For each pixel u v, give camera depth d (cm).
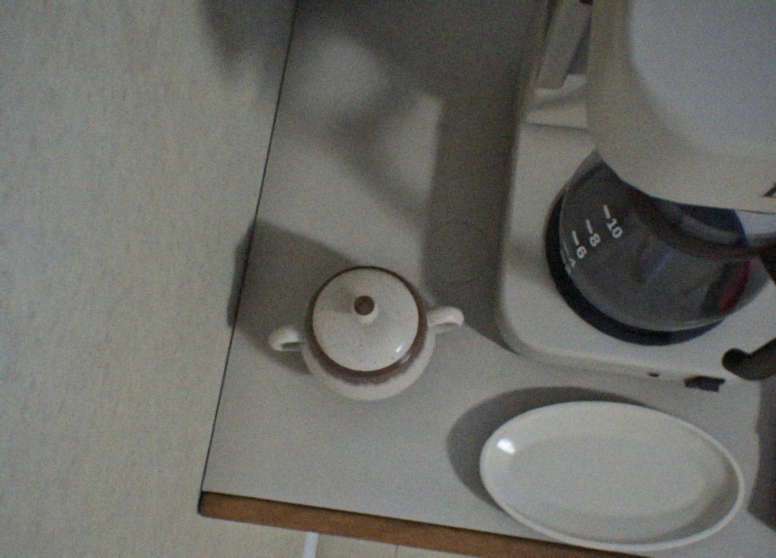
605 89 29.0
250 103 56.3
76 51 29.3
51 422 31.2
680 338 53.9
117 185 34.5
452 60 66.2
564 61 47.4
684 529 53.7
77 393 33.2
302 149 64.0
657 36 27.5
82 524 35.7
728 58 27.2
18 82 25.7
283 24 64.1
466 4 67.8
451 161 63.5
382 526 55.1
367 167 63.4
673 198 30.4
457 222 61.9
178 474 50.1
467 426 57.1
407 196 62.6
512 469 55.6
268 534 91.4
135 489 42.2
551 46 46.3
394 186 62.9
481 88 65.4
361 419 57.4
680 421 55.3
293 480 56.2
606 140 30.2
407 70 66.0
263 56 58.5
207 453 57.0
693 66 27.2
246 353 59.0
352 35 67.1
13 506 29.1
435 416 57.4
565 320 54.7
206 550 60.9
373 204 62.5
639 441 56.0
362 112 64.9
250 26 53.7
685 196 30.0
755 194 29.1
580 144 58.7
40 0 26.5
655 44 27.4
